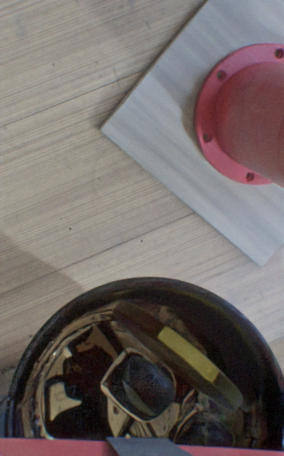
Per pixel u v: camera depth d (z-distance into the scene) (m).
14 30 0.601
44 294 0.668
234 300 0.711
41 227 0.650
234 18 0.628
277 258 0.709
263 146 0.528
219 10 0.624
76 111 0.630
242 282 0.708
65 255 0.662
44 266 0.661
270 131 0.514
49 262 0.661
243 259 0.701
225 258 0.697
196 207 0.667
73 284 0.671
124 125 0.633
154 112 0.635
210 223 0.674
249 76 0.597
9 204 0.639
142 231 0.672
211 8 0.622
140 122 0.635
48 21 0.605
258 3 0.629
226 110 0.605
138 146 0.640
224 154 0.648
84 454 0.137
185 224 0.679
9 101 0.615
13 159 0.629
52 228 0.653
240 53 0.627
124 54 0.625
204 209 0.669
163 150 0.646
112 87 0.631
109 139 0.642
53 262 0.662
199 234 0.685
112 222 0.663
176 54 0.626
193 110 0.642
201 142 0.641
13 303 0.664
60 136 0.632
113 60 0.625
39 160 0.634
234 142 0.593
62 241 0.658
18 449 0.142
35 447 0.144
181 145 0.648
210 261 0.694
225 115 0.606
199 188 0.663
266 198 0.679
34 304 0.668
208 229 0.685
